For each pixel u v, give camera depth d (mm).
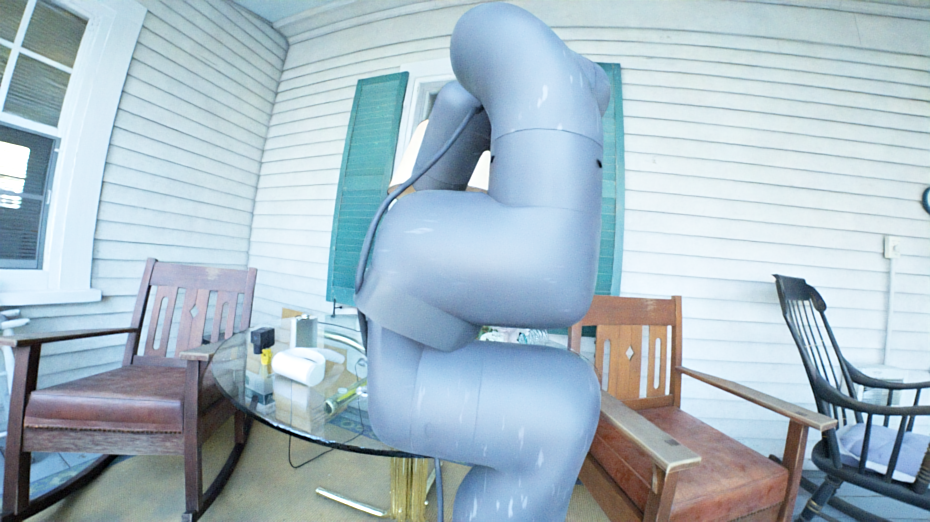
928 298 1021
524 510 167
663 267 1421
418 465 868
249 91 1911
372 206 1772
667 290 1409
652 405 1106
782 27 1269
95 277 1113
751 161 1316
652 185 1454
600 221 194
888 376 981
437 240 178
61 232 967
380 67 1898
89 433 592
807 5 1220
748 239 1307
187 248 1617
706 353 1336
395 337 187
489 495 184
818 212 1217
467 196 196
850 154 1165
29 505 497
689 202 1405
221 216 1842
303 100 2070
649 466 690
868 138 1138
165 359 1063
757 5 1307
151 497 748
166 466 904
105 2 959
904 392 951
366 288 182
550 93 176
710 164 1383
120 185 1204
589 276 184
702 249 1374
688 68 1419
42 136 871
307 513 885
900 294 1069
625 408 751
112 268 1193
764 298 1271
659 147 1452
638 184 1473
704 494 567
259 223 2091
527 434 170
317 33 2057
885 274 1099
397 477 872
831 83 1200
